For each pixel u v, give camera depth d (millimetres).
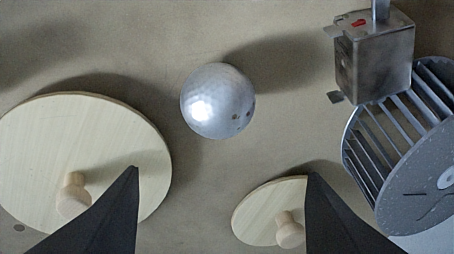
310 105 280
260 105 269
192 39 227
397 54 230
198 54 234
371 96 246
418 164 247
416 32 261
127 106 231
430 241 391
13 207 256
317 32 243
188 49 230
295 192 315
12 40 197
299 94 271
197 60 236
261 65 249
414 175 254
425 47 271
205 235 345
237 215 316
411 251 410
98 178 257
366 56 225
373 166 288
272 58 248
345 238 87
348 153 312
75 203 229
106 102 224
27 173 240
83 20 203
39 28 198
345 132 302
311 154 312
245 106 216
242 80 218
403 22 219
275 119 280
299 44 246
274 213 326
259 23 231
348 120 298
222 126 215
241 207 310
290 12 231
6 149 225
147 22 214
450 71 269
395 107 303
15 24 192
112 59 222
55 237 80
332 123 296
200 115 213
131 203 111
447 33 268
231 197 320
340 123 298
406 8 246
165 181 273
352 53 225
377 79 239
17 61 206
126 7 205
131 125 238
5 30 192
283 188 308
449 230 373
